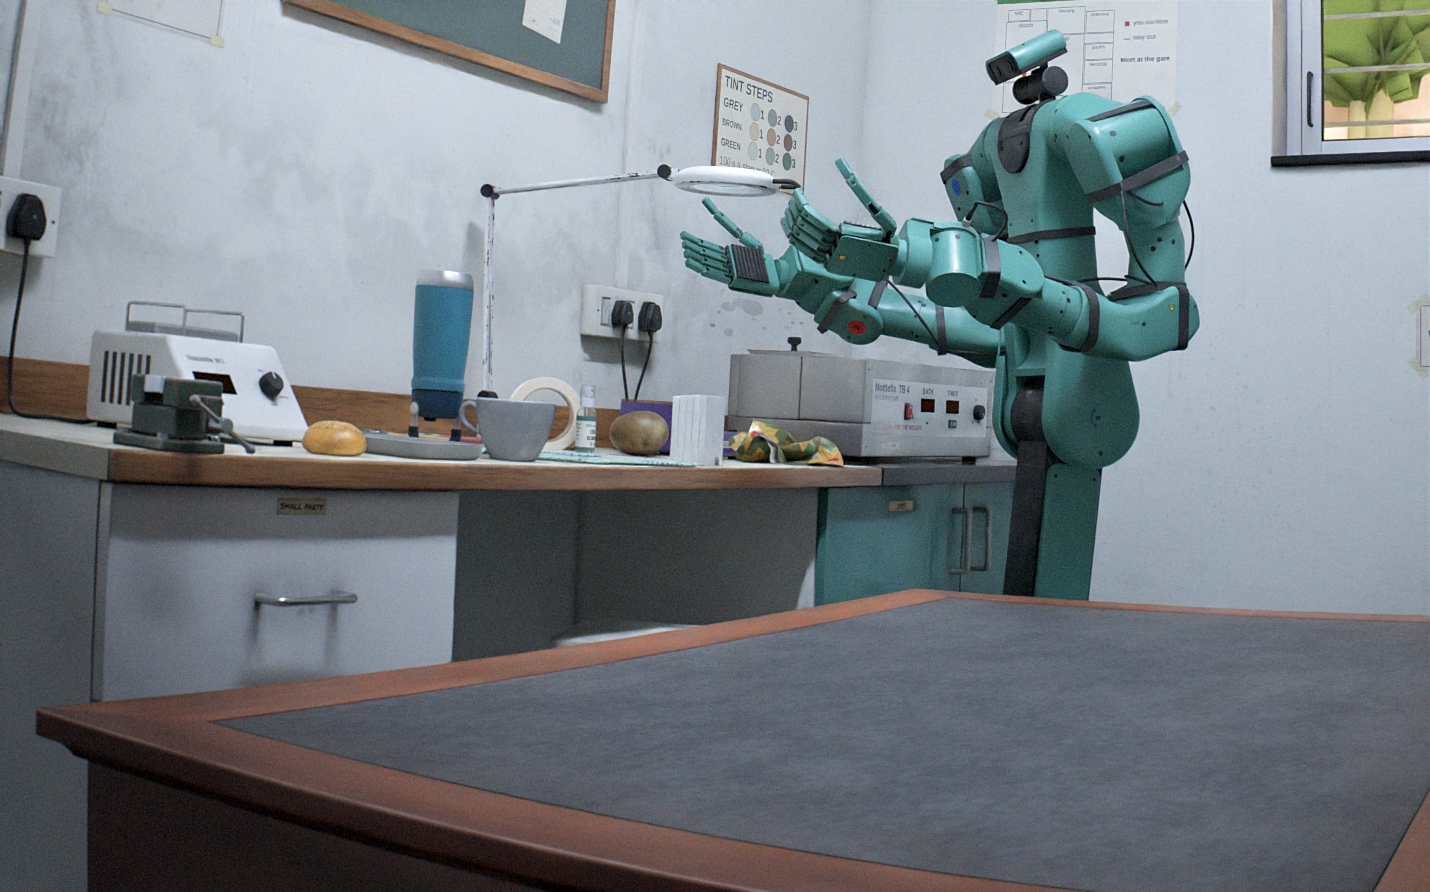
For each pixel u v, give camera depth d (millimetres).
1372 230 3353
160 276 2108
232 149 2240
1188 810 815
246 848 768
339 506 1685
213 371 1794
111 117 2052
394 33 2528
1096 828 774
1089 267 2678
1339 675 1289
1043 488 2588
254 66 2287
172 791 794
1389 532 3205
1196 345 3464
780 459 2611
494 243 2652
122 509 1431
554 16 2895
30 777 1407
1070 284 2470
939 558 2947
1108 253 3591
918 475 2843
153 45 2123
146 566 1448
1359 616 1709
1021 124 2709
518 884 706
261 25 2303
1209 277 3483
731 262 2750
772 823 761
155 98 2121
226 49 2241
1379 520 3219
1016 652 1412
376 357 2468
